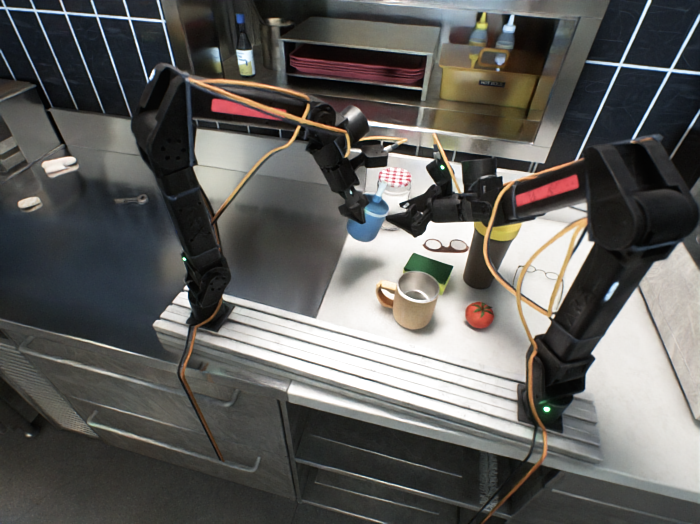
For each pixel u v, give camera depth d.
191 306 0.736
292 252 0.995
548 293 0.914
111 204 1.127
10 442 1.495
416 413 0.677
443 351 0.788
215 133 1.206
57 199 1.138
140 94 1.204
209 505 1.362
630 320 0.861
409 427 0.690
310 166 1.202
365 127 0.728
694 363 0.700
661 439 0.667
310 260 0.975
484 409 0.657
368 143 1.130
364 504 1.237
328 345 0.743
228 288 0.898
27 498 1.358
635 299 0.908
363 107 1.156
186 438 1.117
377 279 0.933
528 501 0.847
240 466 1.050
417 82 1.218
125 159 1.319
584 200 0.483
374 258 0.987
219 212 0.689
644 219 0.398
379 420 0.699
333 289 0.905
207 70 1.170
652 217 0.395
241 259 0.971
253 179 1.246
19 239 1.003
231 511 1.351
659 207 0.399
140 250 0.985
